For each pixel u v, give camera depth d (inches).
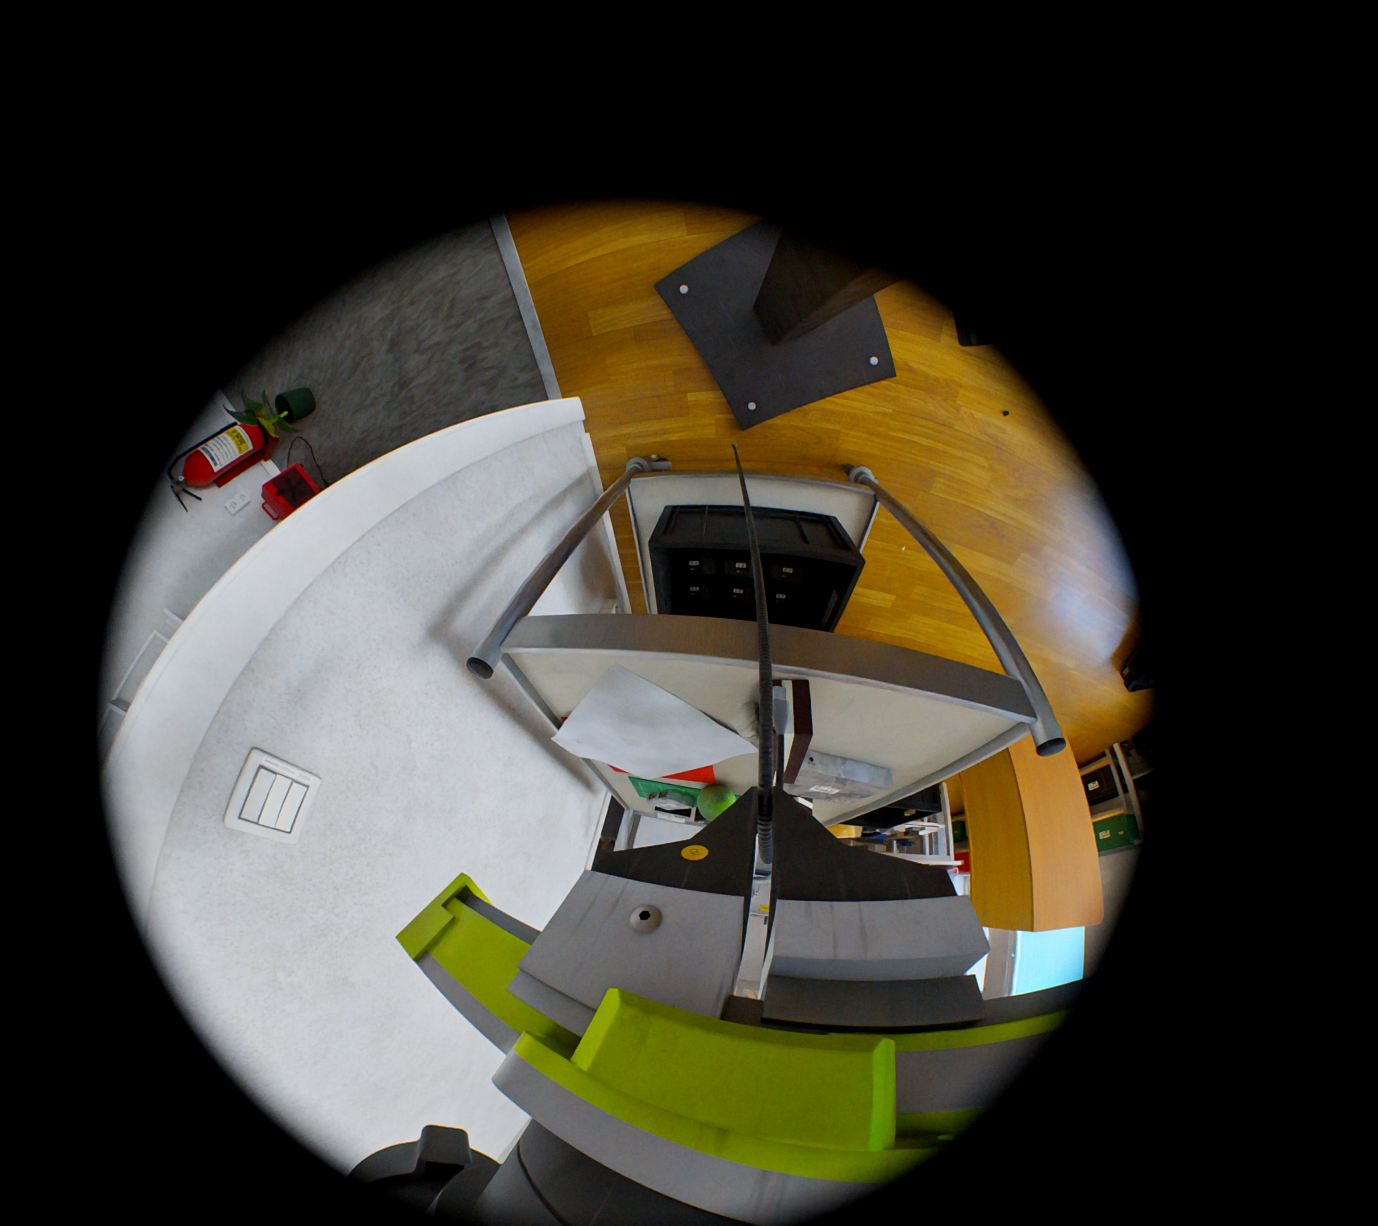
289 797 6.59
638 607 44.78
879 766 10.94
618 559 36.52
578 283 7.41
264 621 5.04
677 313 9.32
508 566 17.84
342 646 8.60
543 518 20.01
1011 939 38.32
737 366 12.53
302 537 5.41
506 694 20.60
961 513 14.03
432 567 12.12
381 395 14.88
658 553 18.99
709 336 10.69
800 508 17.45
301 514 5.04
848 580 15.14
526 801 25.07
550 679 12.23
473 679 17.05
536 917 28.45
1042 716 3.85
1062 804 18.34
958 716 6.34
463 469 11.51
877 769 10.88
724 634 8.04
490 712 19.16
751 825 2.80
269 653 5.64
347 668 9.02
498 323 10.34
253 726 5.36
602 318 10.49
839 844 2.04
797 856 2.06
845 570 15.45
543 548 21.14
